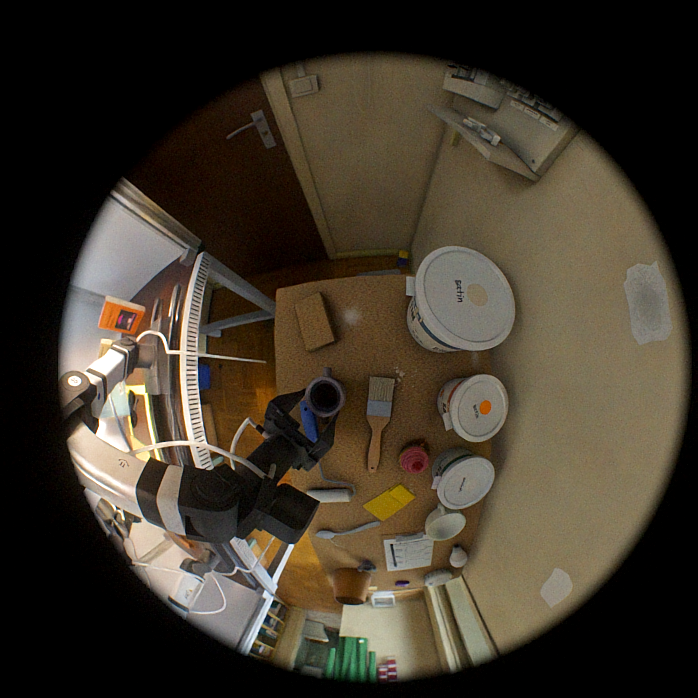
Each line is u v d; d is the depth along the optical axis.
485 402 0.289
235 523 0.111
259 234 0.763
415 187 0.586
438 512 0.346
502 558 0.237
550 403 0.232
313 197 0.599
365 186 0.581
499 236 0.298
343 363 0.396
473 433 0.288
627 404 0.075
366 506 0.381
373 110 0.190
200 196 0.332
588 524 0.073
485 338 0.243
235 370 1.144
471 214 0.370
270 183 0.453
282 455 0.218
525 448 0.289
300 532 0.136
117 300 0.159
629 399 0.073
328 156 0.390
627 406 0.075
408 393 0.394
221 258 0.839
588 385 0.150
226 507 0.100
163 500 0.056
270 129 0.187
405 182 0.558
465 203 0.375
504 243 0.290
